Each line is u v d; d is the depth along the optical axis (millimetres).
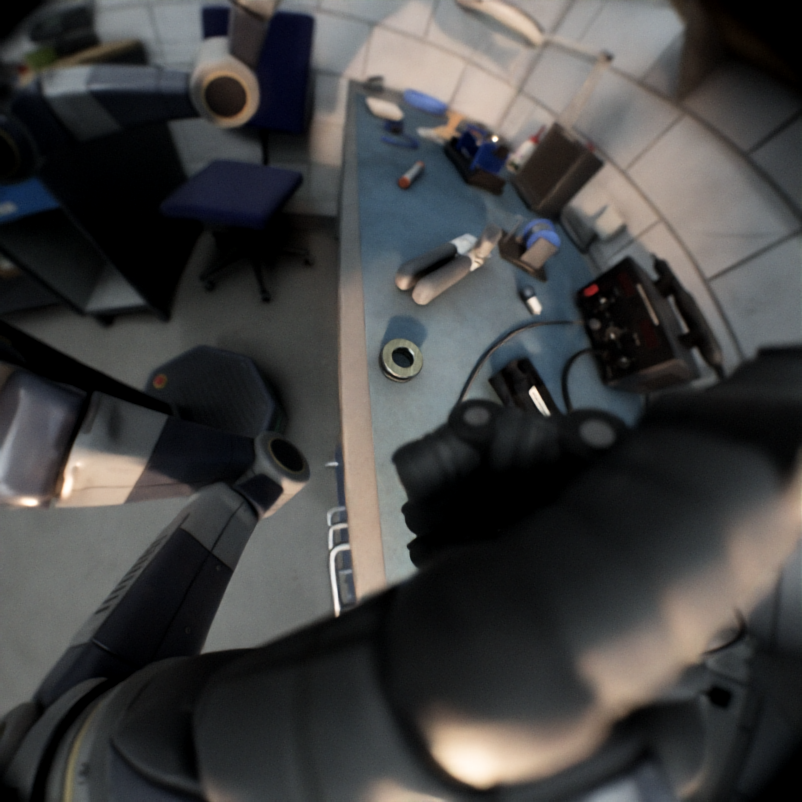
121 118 102
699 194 211
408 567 171
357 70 464
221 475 206
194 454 165
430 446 51
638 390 328
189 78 116
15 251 266
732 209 168
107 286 654
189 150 599
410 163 332
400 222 267
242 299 976
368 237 243
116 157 332
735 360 229
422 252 262
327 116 623
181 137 533
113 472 104
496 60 412
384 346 196
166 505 695
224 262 872
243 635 655
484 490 71
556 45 297
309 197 1000
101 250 410
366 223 249
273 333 985
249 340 945
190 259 936
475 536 74
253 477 219
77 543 519
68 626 402
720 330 248
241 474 236
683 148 197
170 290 873
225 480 219
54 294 449
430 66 457
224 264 878
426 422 206
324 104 574
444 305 247
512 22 125
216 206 561
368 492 179
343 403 191
